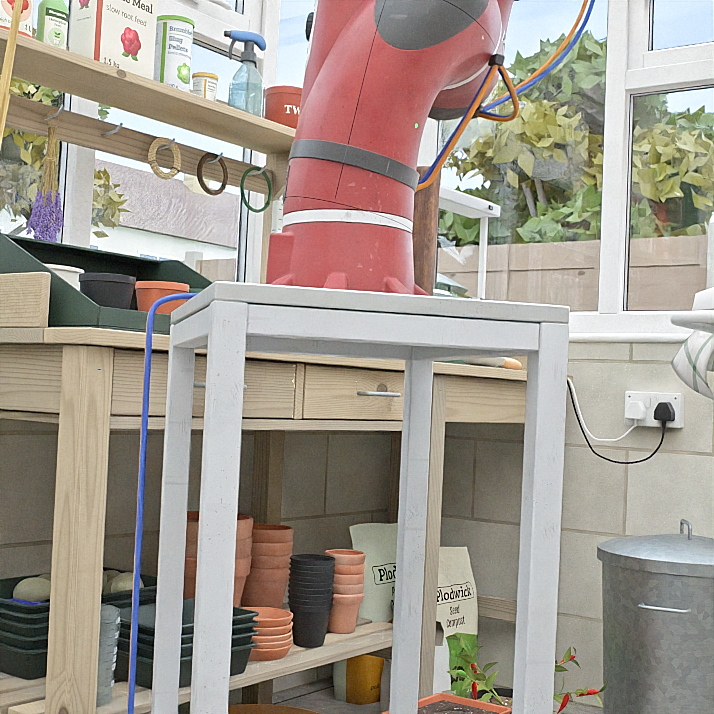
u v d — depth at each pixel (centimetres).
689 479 272.1
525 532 98.8
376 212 108.8
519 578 99.5
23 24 194.7
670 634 231.2
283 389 197.4
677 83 284.8
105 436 163.6
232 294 91.0
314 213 108.8
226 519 90.4
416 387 134.6
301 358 197.7
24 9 194.8
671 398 272.6
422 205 228.0
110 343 161.7
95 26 207.0
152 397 171.7
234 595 226.2
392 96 107.4
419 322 95.3
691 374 106.1
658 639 232.5
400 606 133.5
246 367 189.3
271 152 266.3
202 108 227.3
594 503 286.6
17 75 208.0
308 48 114.8
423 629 235.5
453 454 312.8
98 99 223.4
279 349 130.5
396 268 109.6
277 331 92.1
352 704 276.4
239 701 271.4
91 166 237.3
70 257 208.3
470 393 250.9
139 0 216.7
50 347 168.0
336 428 210.4
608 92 295.9
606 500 284.7
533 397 98.8
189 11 260.3
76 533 159.6
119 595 199.0
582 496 288.7
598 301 296.0
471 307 96.4
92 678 162.1
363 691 275.9
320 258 107.9
